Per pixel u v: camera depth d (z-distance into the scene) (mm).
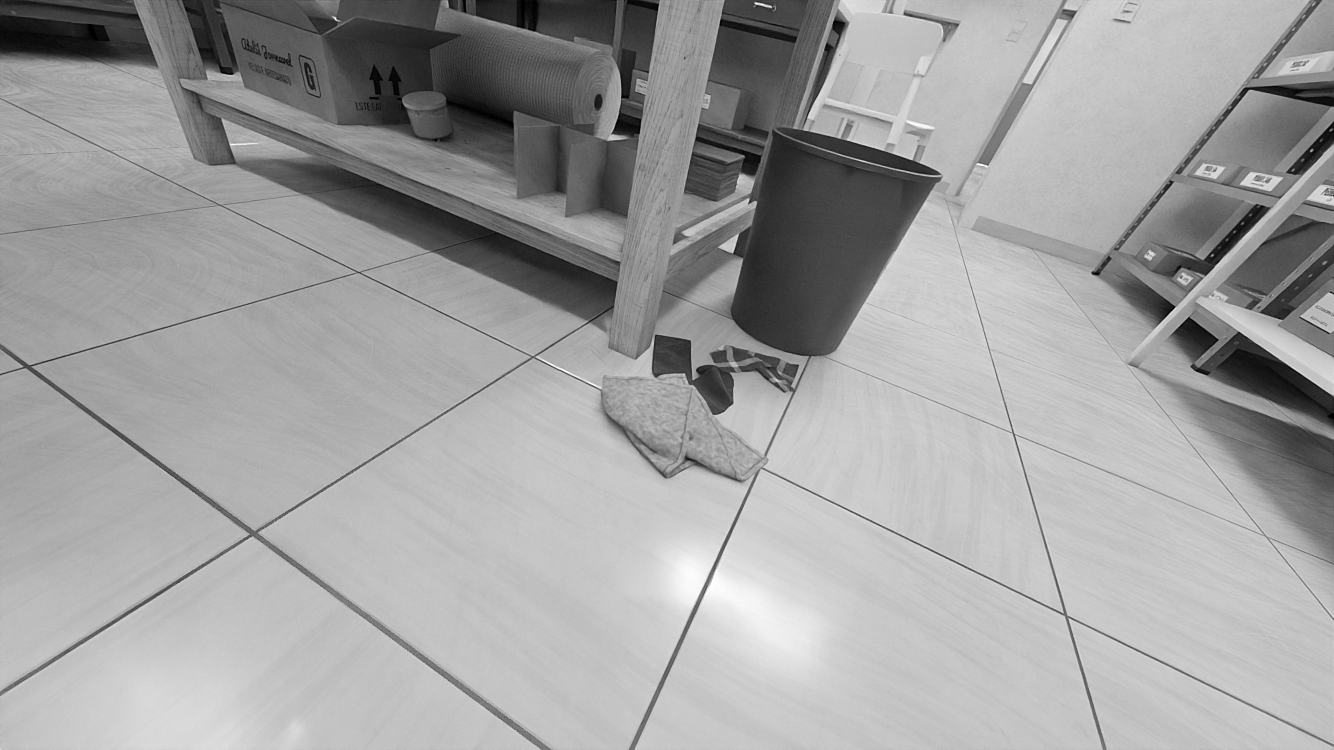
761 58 2816
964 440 908
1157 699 547
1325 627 700
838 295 949
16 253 768
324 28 1247
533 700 418
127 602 414
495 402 719
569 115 1292
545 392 763
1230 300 1621
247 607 430
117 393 589
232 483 524
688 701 443
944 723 475
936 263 1957
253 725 366
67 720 347
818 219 861
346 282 904
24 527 445
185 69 1105
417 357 767
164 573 438
